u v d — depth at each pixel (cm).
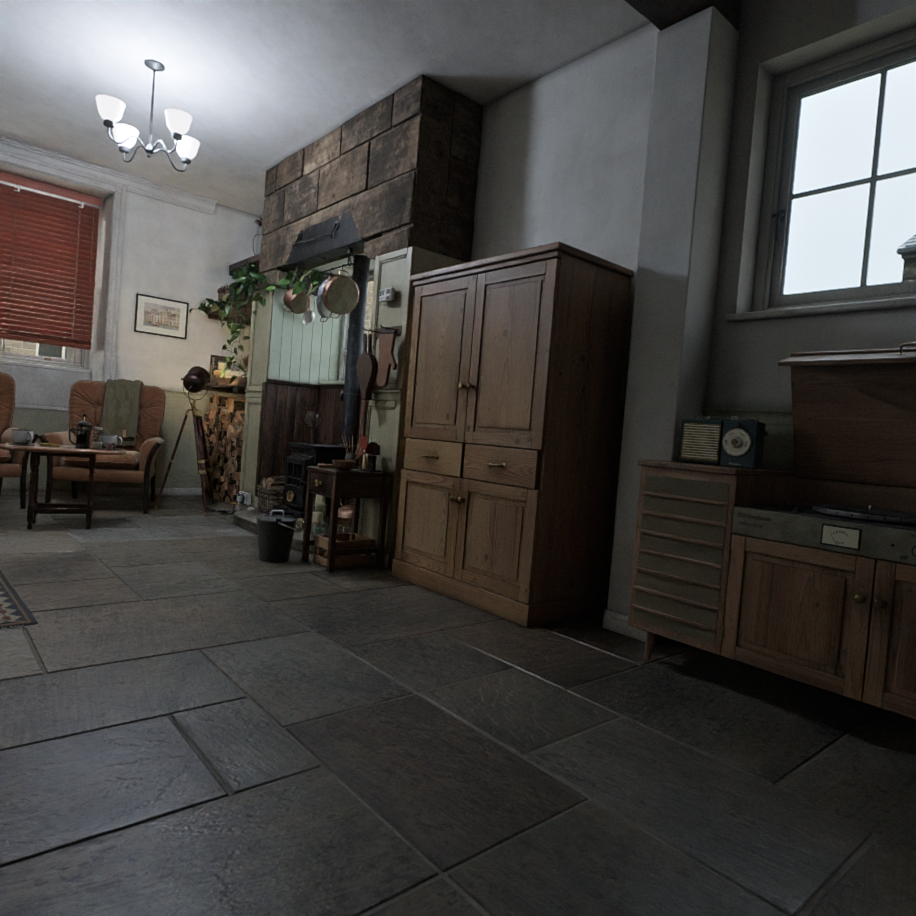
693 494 211.9
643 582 224.9
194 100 391.7
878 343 214.5
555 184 326.8
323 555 348.2
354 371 443.0
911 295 218.4
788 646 187.6
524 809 130.9
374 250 371.6
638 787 142.9
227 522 452.8
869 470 210.5
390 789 134.3
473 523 285.2
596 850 119.5
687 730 174.1
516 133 349.8
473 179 370.7
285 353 483.0
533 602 259.7
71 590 258.7
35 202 517.5
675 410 246.3
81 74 371.4
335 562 331.4
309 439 501.2
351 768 141.3
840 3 227.6
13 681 171.3
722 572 203.5
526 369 264.3
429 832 120.9
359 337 443.0
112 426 493.2
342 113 393.3
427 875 109.2
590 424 275.2
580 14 285.2
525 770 146.4
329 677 191.0
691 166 245.2
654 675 214.4
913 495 201.4
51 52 350.6
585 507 277.3
